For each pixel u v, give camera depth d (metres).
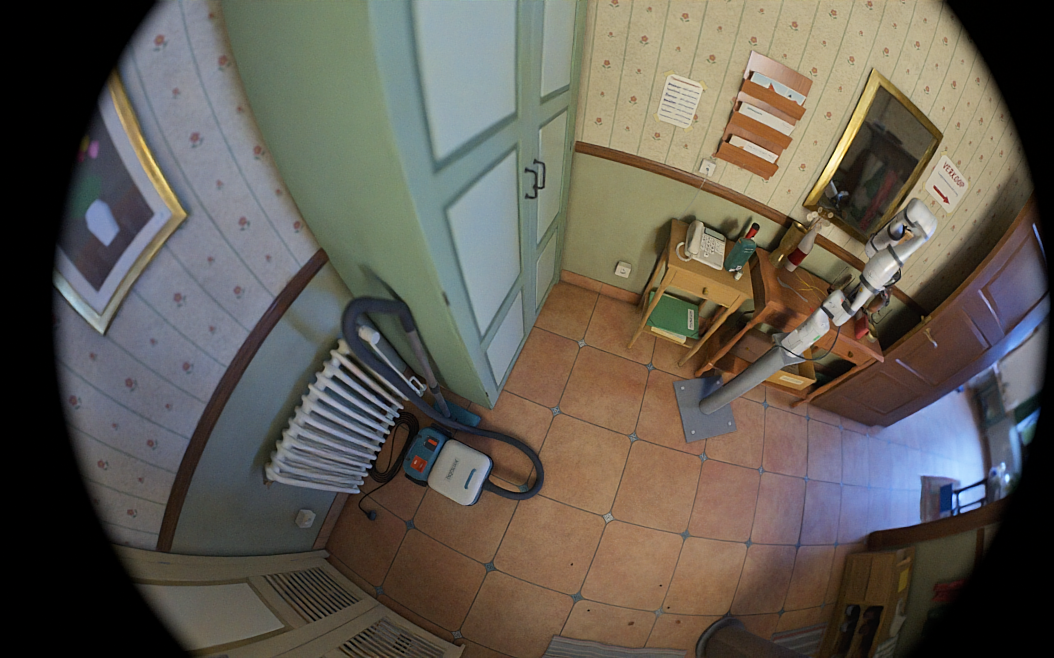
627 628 0.810
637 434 1.432
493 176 0.668
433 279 0.614
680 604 0.866
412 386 1.342
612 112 1.035
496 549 1.060
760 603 0.777
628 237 1.533
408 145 0.368
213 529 0.321
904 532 0.528
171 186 0.212
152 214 0.182
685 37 0.675
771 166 0.869
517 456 1.345
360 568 0.881
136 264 0.163
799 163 0.822
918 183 0.487
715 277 1.084
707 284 1.120
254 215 0.471
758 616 0.726
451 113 0.427
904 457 1.086
